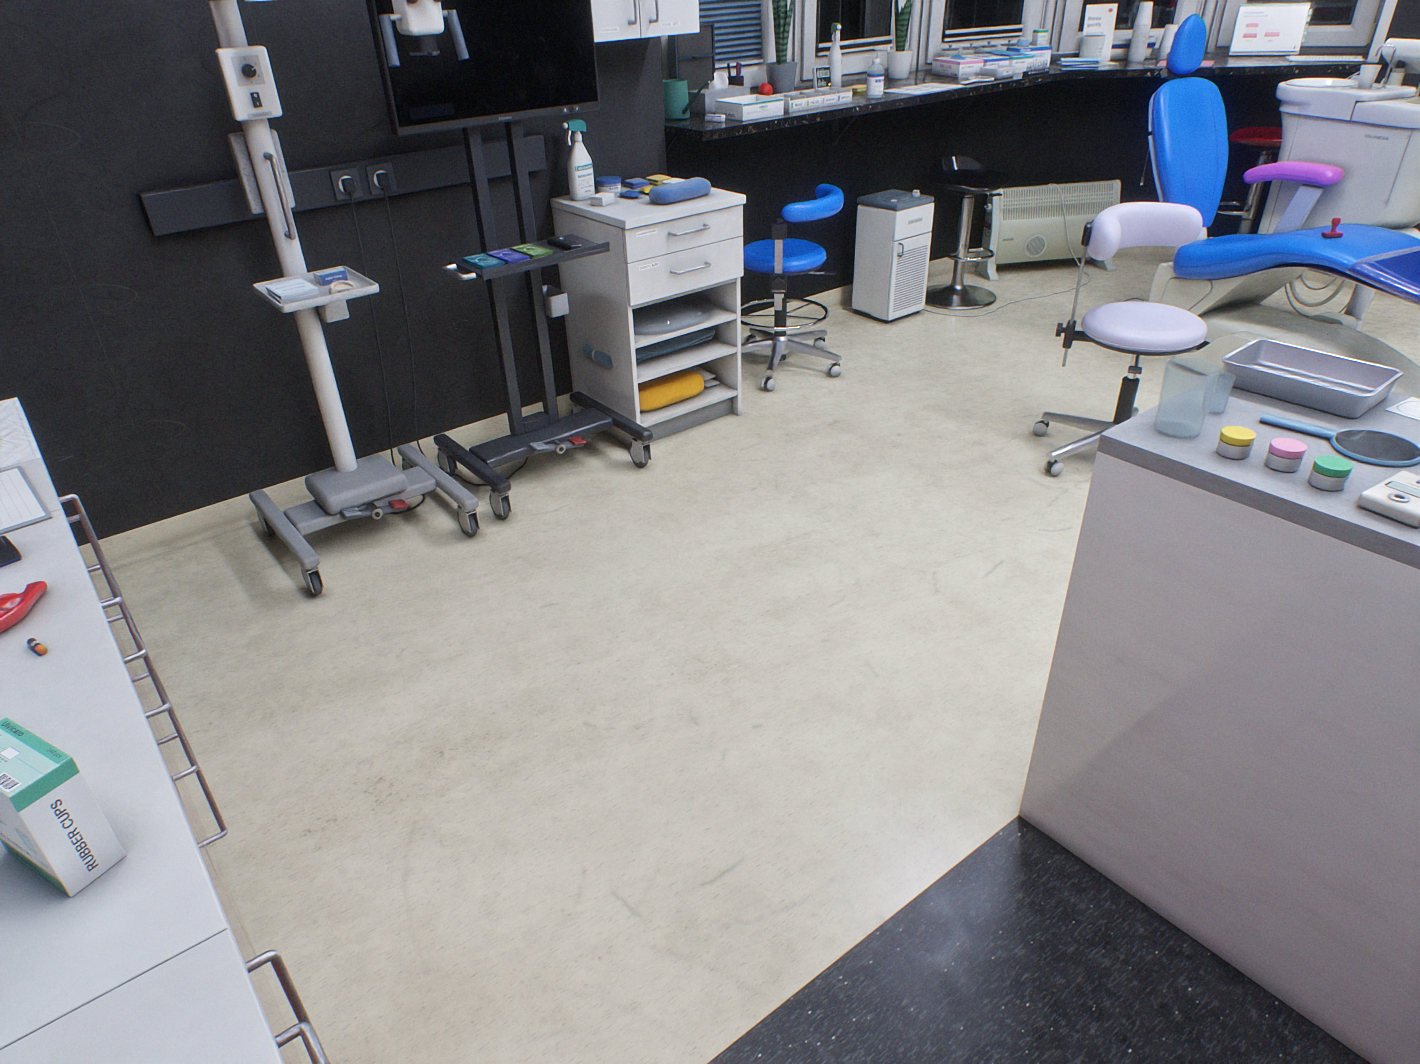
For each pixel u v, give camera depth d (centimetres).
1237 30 465.1
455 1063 155.9
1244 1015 157.7
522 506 315.6
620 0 290.7
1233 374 160.0
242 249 278.8
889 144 454.9
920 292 457.8
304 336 269.2
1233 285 372.7
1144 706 160.3
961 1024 158.3
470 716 228.1
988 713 222.0
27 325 254.2
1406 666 124.4
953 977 165.5
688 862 188.8
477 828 198.3
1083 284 494.4
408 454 317.3
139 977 71.5
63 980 71.6
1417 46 371.2
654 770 210.5
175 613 270.1
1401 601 122.0
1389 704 127.9
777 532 295.1
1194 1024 156.7
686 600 265.8
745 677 236.4
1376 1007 145.7
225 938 74.1
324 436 317.6
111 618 160.1
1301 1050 152.4
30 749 75.9
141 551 296.3
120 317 266.7
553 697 232.8
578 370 361.6
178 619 267.5
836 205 364.6
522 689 235.8
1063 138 498.1
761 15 401.0
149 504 292.2
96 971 72.1
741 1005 162.6
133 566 292.7
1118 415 317.4
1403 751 128.6
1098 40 453.1
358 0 270.7
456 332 331.6
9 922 76.2
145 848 82.2
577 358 358.8
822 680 234.3
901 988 164.2
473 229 319.9
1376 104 359.2
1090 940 170.6
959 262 472.8
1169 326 291.4
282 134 272.8
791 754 213.1
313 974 170.8
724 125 341.8
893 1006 161.4
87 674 103.2
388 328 315.9
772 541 290.7
